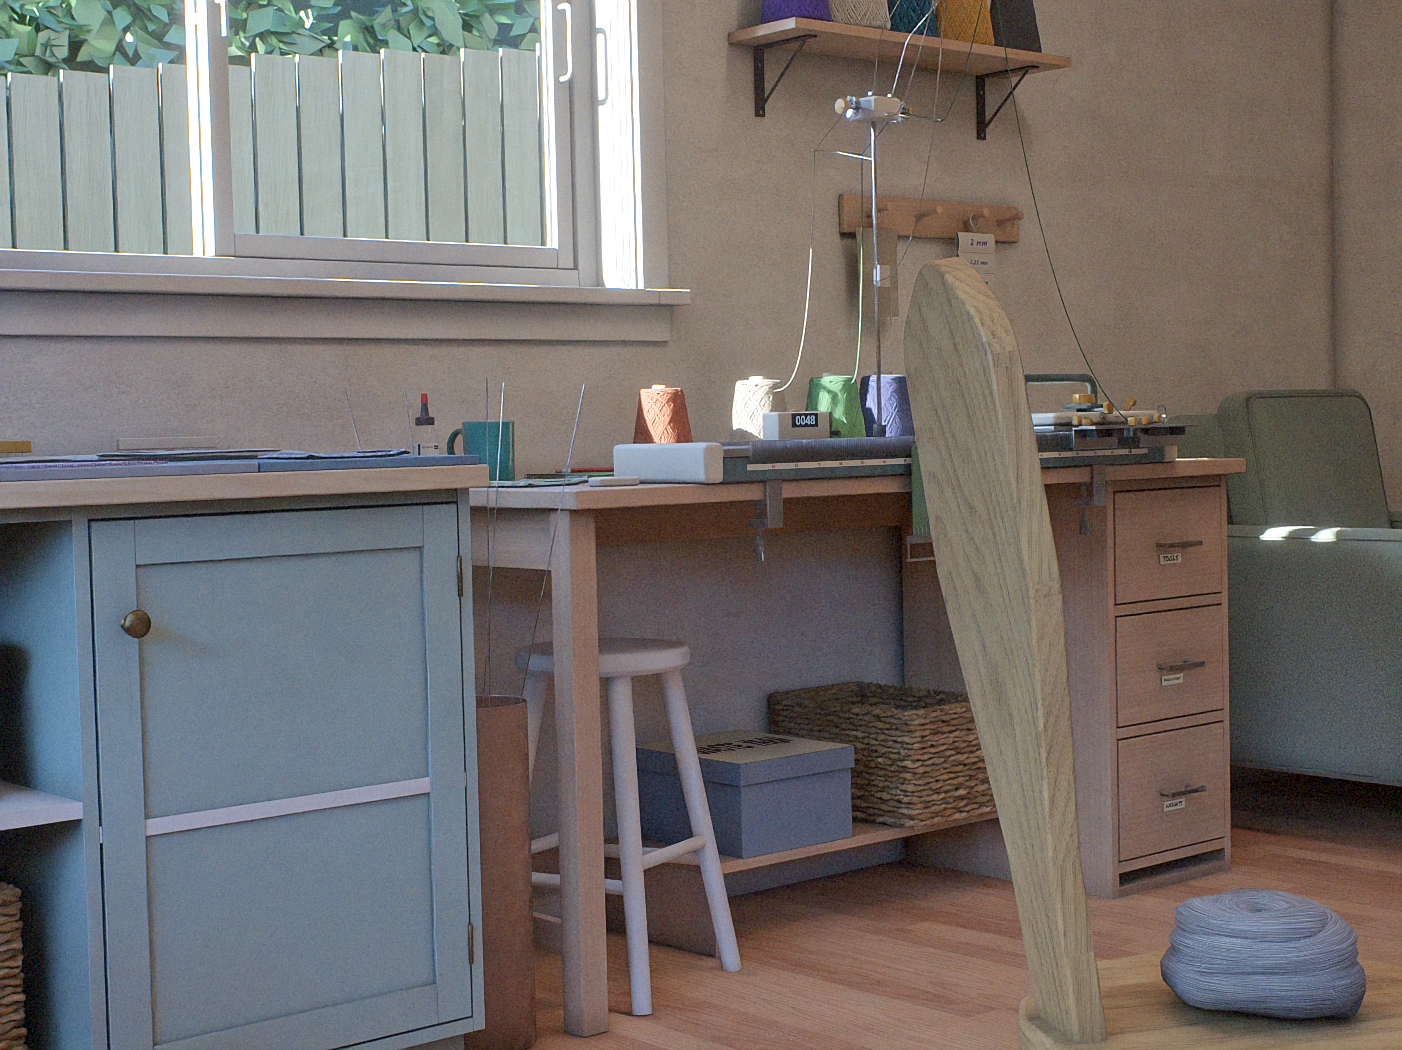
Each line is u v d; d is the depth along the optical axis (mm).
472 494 2994
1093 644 3624
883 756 3558
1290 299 4801
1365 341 4859
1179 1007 1428
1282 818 4306
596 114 3621
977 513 1343
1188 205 4549
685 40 3625
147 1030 2361
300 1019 2488
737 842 3329
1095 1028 1354
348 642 2527
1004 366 1275
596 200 3632
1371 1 4806
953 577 1412
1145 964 1542
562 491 2796
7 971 2325
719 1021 2938
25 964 2447
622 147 3572
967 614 1399
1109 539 3595
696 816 3179
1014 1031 2855
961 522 1376
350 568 2527
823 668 3867
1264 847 4023
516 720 2802
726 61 3687
